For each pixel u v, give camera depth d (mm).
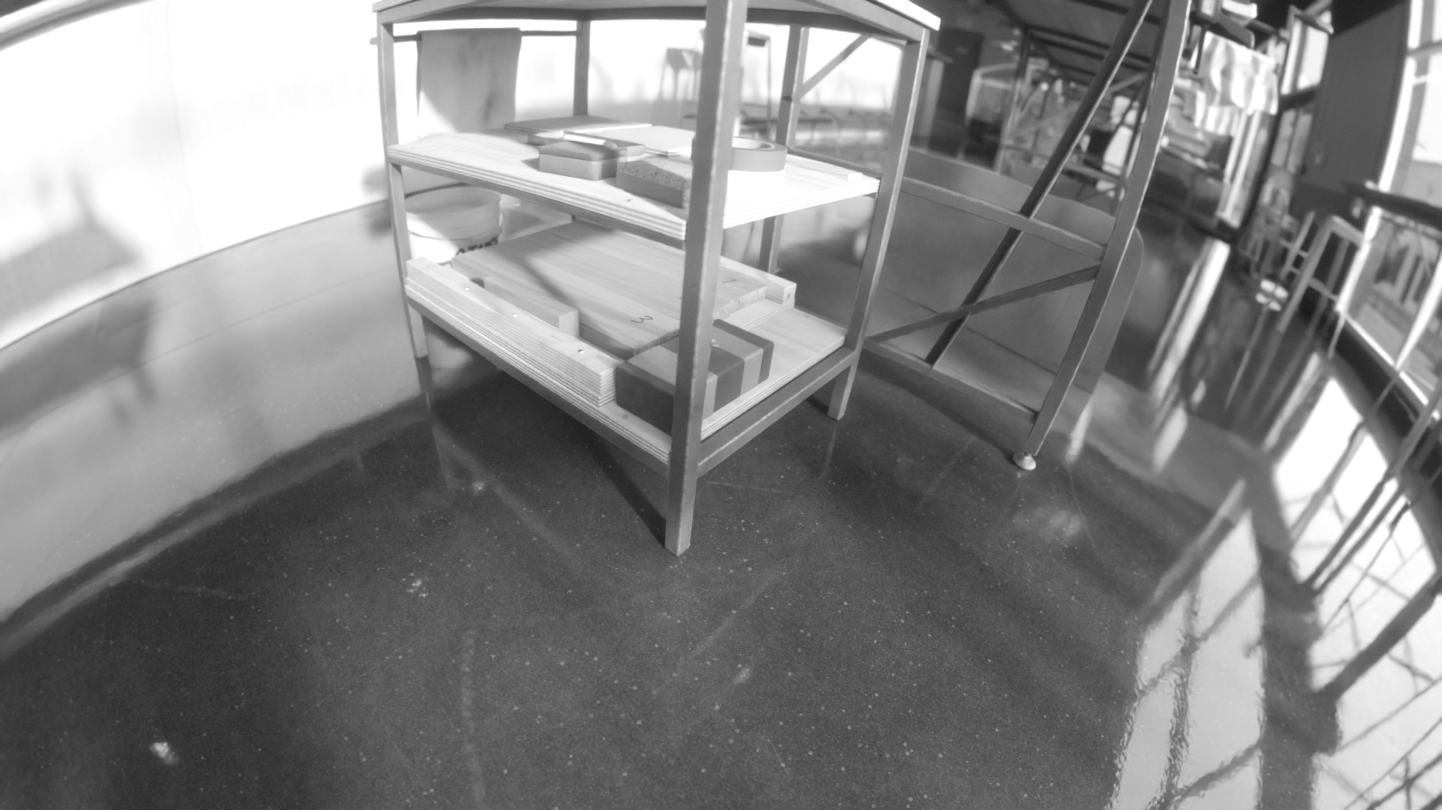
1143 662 606
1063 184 2613
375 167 1988
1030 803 463
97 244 1186
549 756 497
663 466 668
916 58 662
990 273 882
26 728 296
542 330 760
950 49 9753
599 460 883
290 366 1020
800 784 494
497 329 808
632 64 2749
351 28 1600
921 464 943
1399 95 1462
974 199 830
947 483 906
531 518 767
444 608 626
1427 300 1317
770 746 529
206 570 590
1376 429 1351
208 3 1122
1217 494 927
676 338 750
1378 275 2138
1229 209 6374
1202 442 1095
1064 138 705
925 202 1372
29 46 648
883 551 772
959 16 9127
